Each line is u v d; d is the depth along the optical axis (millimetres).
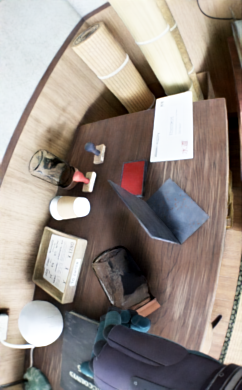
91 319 379
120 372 104
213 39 614
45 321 366
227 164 340
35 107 512
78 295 422
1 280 432
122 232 416
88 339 344
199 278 301
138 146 472
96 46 433
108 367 110
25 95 481
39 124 531
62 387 327
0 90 414
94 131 590
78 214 460
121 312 168
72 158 605
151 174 425
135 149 474
